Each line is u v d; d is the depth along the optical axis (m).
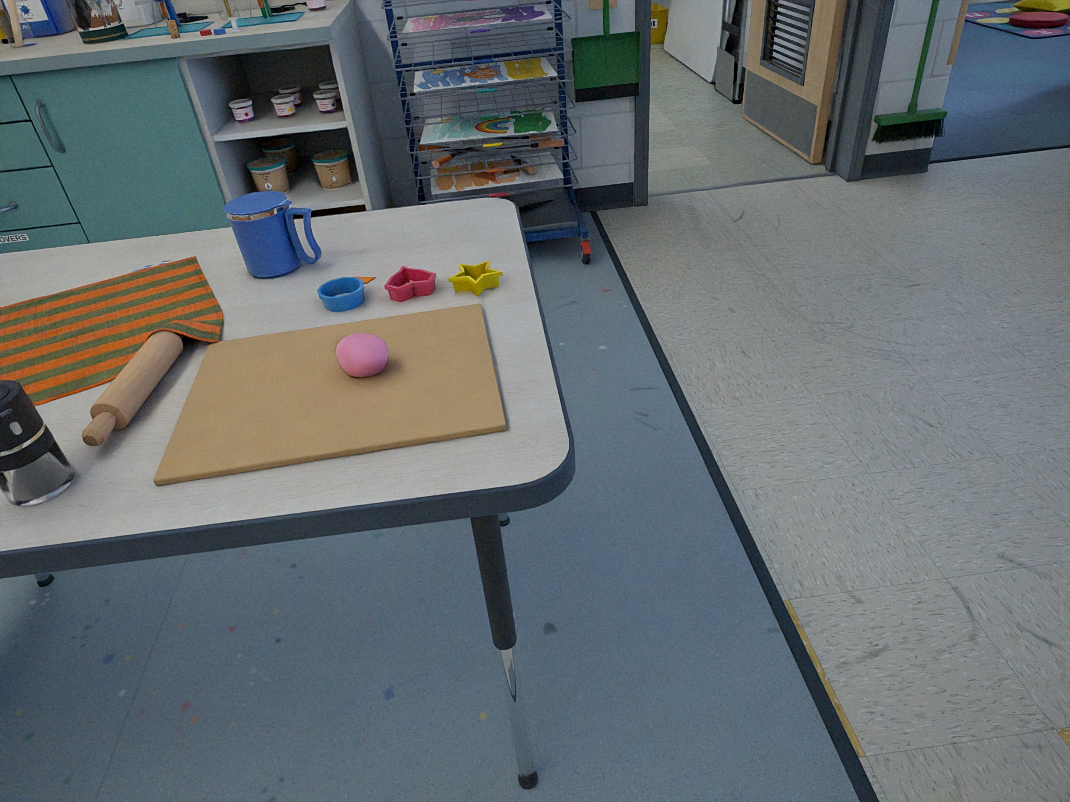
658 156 3.493
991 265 2.341
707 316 2.228
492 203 1.215
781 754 1.126
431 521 0.654
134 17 2.257
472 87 2.593
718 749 1.140
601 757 1.145
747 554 1.453
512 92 2.698
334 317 0.931
